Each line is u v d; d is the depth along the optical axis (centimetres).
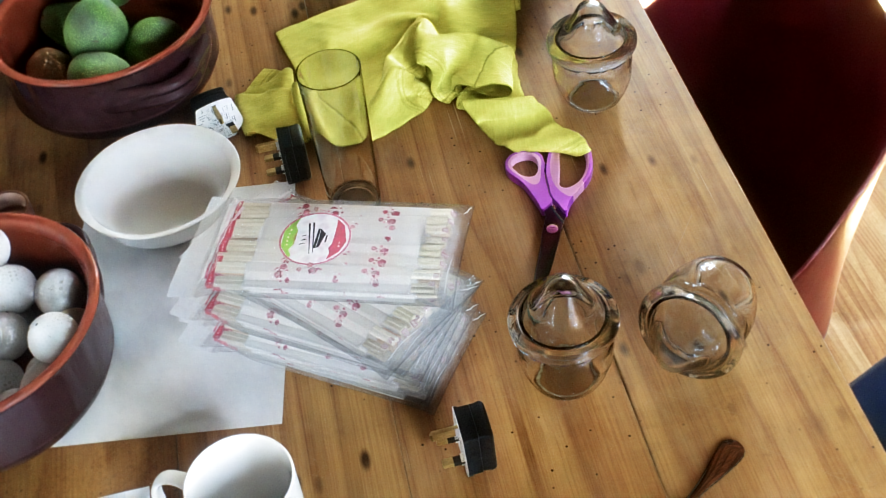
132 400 111.0
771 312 110.2
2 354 109.4
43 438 103.7
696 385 105.7
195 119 131.4
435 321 106.8
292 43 143.1
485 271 117.2
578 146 125.0
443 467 100.5
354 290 102.8
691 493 98.0
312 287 103.5
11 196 129.1
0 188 132.8
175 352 114.3
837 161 141.8
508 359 109.7
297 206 110.4
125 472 105.8
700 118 128.5
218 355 113.5
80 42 132.5
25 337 110.3
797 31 150.0
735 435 101.8
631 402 105.3
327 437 106.1
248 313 108.6
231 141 134.0
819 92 145.9
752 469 99.5
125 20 135.1
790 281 112.4
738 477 99.1
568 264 116.6
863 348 202.6
